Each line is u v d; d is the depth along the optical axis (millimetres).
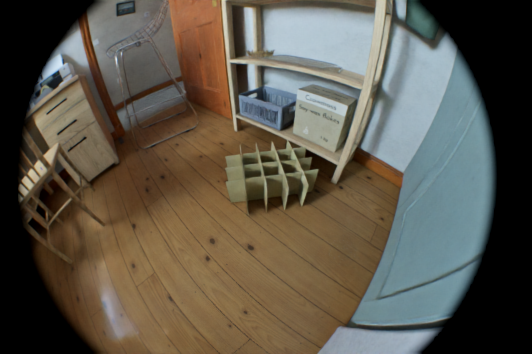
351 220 685
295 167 787
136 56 1767
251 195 761
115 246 595
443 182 279
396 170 774
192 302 474
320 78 827
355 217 694
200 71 1237
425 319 110
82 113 629
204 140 1145
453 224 176
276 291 508
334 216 707
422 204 365
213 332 402
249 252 616
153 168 967
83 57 648
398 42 412
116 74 1687
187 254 605
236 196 751
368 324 259
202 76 1263
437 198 285
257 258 599
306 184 661
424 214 325
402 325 158
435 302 111
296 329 406
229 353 349
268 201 781
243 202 780
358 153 913
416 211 388
